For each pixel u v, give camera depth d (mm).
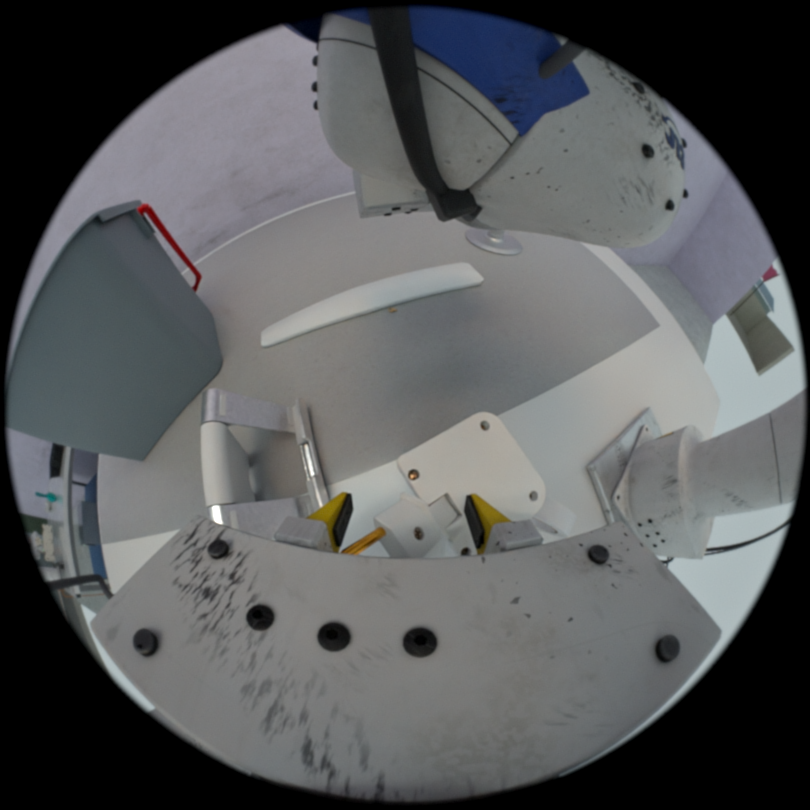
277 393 229
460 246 331
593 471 175
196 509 177
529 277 297
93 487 602
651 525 115
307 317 261
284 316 277
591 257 350
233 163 296
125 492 173
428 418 213
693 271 1541
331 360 242
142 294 98
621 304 285
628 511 147
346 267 313
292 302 288
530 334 249
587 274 315
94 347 69
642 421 189
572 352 239
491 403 216
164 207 256
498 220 71
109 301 65
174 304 156
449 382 226
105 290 56
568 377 225
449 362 235
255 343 261
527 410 214
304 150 380
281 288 305
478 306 268
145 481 185
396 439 206
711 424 179
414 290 271
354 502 187
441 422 211
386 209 107
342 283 296
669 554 98
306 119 272
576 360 234
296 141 336
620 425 201
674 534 86
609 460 176
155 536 156
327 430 211
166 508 173
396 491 190
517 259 318
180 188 246
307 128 305
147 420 176
